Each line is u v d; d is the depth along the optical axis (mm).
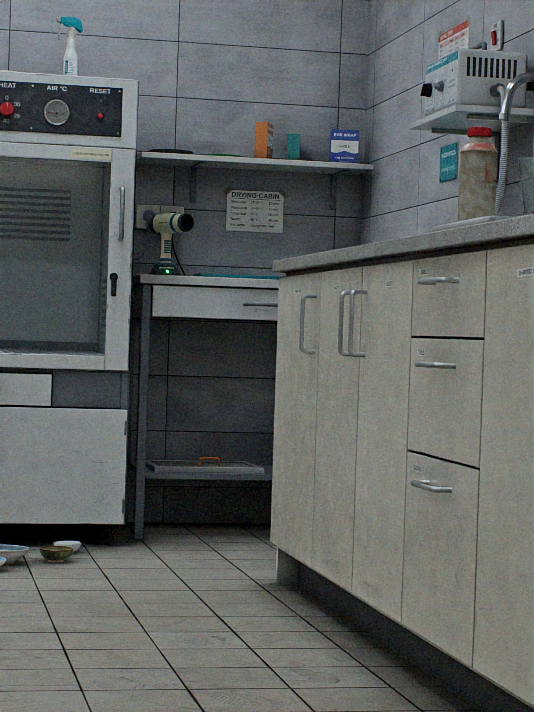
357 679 3391
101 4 5947
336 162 5897
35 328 5890
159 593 4420
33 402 5252
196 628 3914
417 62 5504
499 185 4225
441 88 4463
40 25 5905
